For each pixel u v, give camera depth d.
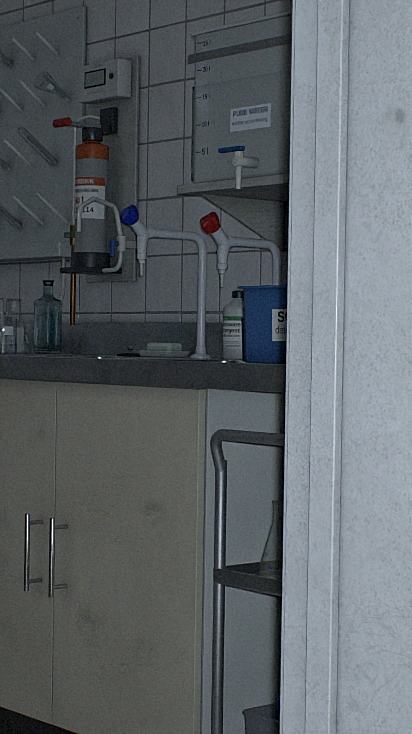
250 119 3.314
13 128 4.507
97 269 4.055
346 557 1.551
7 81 4.531
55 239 4.344
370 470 1.525
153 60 4.027
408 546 1.487
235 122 3.351
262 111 3.285
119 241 4.000
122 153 4.109
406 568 1.489
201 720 2.957
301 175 1.600
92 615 3.193
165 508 3.009
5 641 3.444
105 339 4.165
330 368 1.551
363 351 1.532
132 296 4.097
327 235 1.554
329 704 1.554
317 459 1.565
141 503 3.067
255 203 3.583
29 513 3.370
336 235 1.544
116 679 3.131
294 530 1.608
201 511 2.943
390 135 1.504
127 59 4.092
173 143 3.964
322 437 1.560
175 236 3.692
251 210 3.575
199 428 2.933
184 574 2.965
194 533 2.941
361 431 1.535
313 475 1.570
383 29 1.511
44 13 4.408
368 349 1.527
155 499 3.033
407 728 1.488
